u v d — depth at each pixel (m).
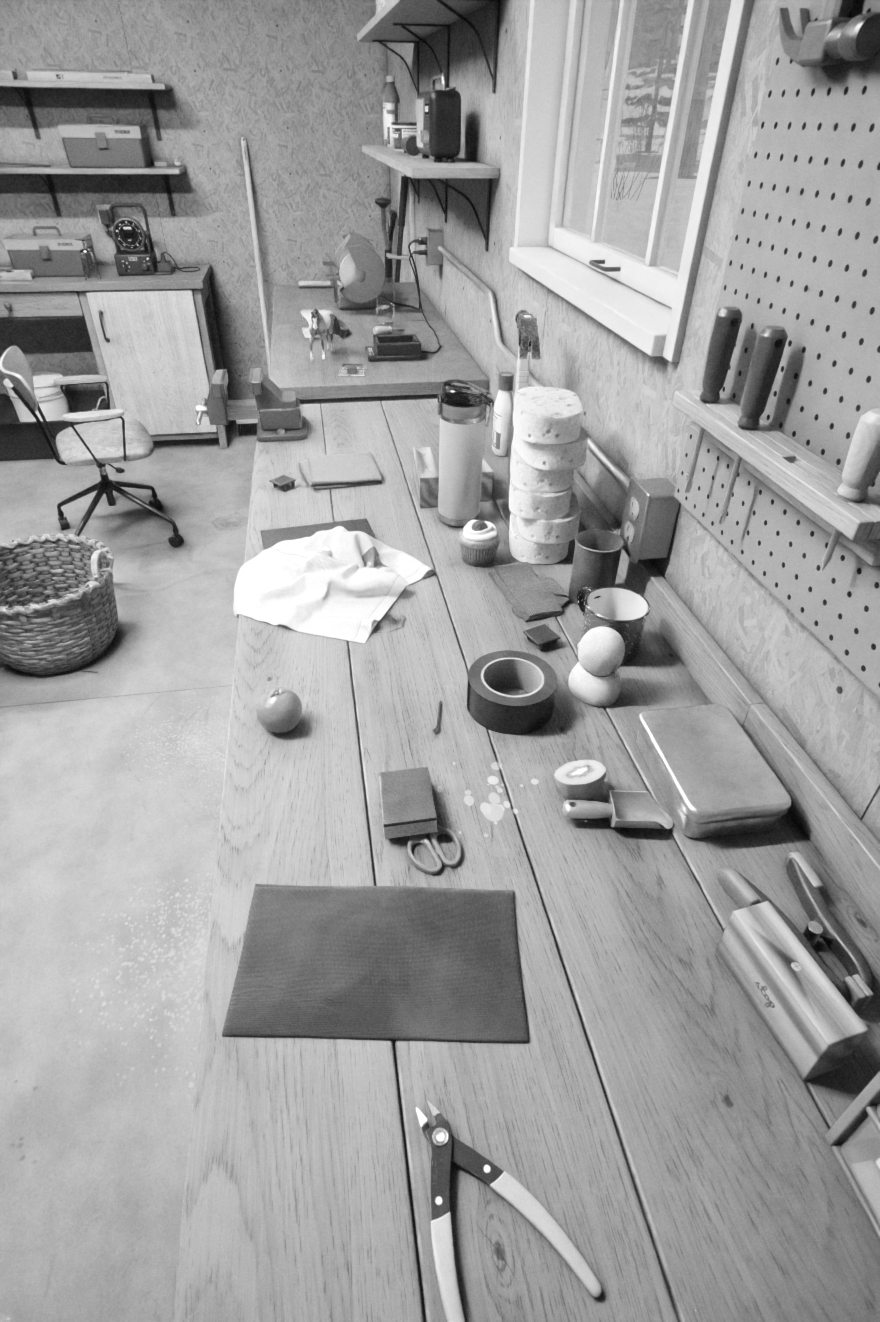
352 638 1.070
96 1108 1.378
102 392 4.185
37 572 2.582
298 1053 0.599
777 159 0.734
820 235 0.683
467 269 2.195
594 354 1.308
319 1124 0.558
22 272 3.472
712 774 0.794
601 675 0.934
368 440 1.725
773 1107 0.570
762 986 0.615
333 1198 0.520
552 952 0.674
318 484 1.489
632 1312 0.472
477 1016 0.622
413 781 0.805
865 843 0.704
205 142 3.625
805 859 0.733
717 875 0.744
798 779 0.791
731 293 0.832
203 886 1.772
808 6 0.673
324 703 0.955
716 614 0.973
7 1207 1.254
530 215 1.640
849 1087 0.583
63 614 2.262
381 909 0.704
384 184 3.853
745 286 0.805
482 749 0.888
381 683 0.989
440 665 1.023
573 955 0.671
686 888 0.731
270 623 1.099
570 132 1.522
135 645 2.569
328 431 1.772
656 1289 0.482
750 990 0.633
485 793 0.830
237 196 3.780
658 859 0.759
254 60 3.470
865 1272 0.490
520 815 0.805
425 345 2.385
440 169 1.770
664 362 1.053
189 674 2.440
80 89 3.432
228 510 3.448
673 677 1.006
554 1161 0.539
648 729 0.851
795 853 0.741
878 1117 0.496
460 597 1.168
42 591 2.620
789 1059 0.597
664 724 0.858
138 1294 1.163
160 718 2.261
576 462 1.146
